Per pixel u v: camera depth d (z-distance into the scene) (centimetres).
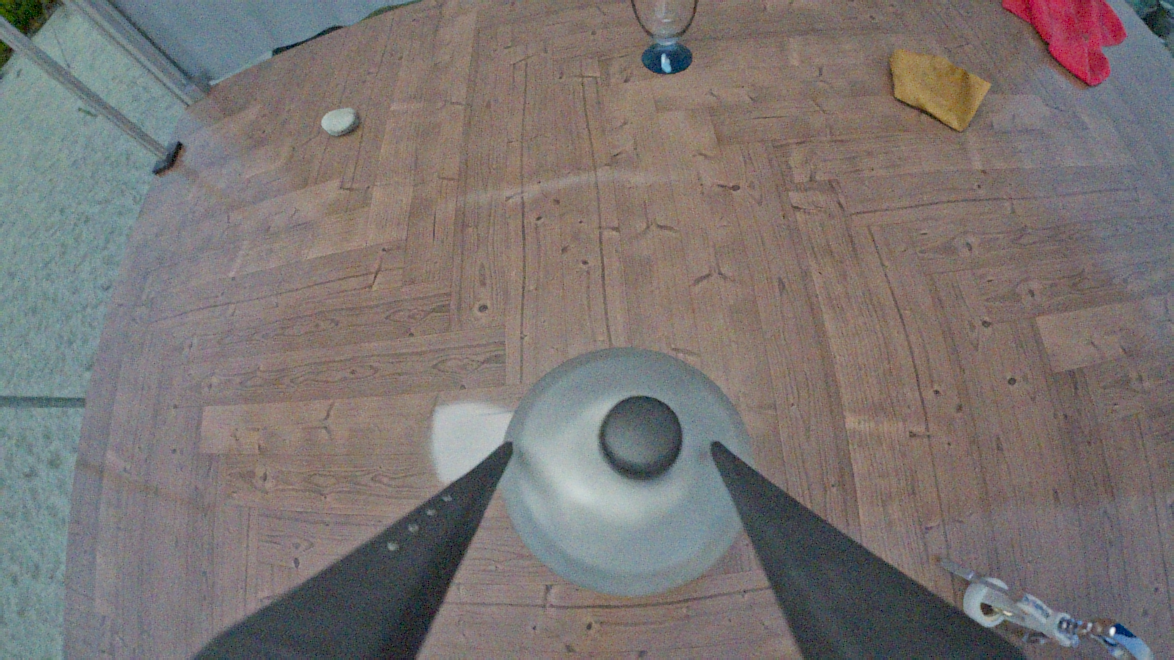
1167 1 108.4
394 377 45.2
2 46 559.1
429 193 52.6
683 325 42.0
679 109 50.8
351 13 69.3
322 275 51.4
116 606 40.9
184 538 42.8
